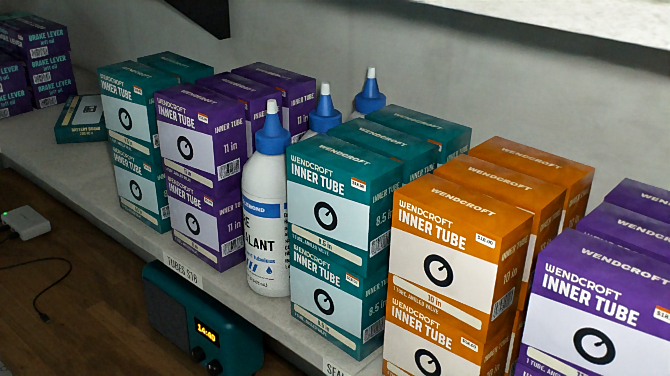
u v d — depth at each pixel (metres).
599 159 0.657
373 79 0.713
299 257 0.615
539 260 0.427
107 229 1.566
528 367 0.466
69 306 1.328
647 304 0.387
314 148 0.567
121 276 1.421
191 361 1.192
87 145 1.020
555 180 0.519
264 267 0.666
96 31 1.275
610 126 0.638
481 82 0.720
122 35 1.212
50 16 1.389
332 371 0.607
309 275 0.613
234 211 0.706
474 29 0.704
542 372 0.458
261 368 1.178
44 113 1.136
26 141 1.031
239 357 1.091
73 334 1.253
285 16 0.897
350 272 0.567
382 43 0.797
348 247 0.559
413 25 0.757
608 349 0.416
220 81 0.721
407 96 0.798
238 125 0.668
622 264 0.415
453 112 0.759
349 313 0.588
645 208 0.480
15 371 1.185
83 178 0.921
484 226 0.455
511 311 0.503
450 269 0.485
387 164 0.540
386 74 0.809
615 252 0.428
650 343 0.395
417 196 0.492
